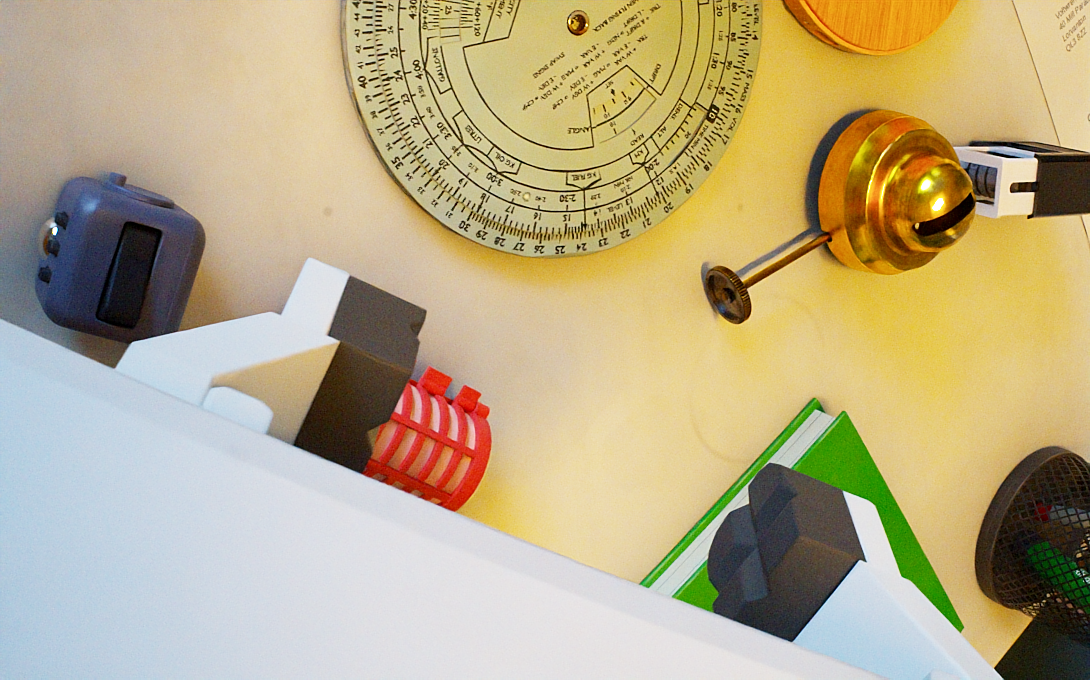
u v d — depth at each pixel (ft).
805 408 1.398
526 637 0.256
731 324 1.307
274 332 0.363
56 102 0.888
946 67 1.376
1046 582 1.779
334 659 0.224
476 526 0.286
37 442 0.231
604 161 1.140
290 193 1.012
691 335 1.282
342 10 0.981
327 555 0.248
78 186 0.849
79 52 0.886
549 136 1.102
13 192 0.889
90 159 0.915
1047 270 1.585
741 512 0.480
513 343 1.170
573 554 1.283
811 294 1.358
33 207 0.901
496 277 1.139
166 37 0.919
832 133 1.308
